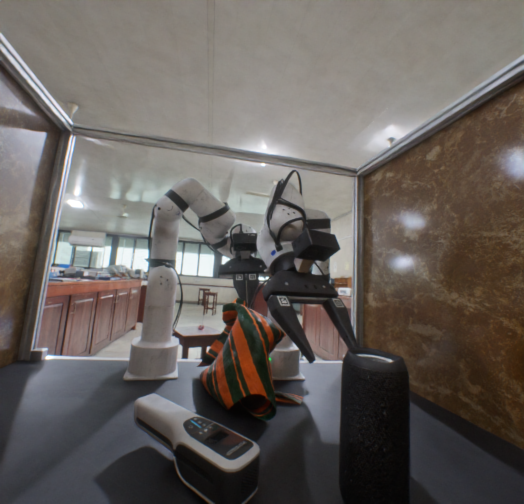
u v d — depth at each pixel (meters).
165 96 2.978
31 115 0.665
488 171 0.550
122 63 2.532
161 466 0.355
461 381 0.562
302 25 2.038
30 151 0.677
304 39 2.158
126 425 0.445
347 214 7.189
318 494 0.324
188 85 2.782
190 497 0.307
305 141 3.734
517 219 0.489
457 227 0.608
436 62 2.273
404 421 0.291
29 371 0.637
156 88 2.856
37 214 0.735
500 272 0.509
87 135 0.830
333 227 7.973
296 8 1.910
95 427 0.432
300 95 2.820
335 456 0.402
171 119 3.418
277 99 2.909
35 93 0.639
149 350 0.657
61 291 2.238
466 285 0.574
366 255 0.938
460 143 0.619
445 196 0.647
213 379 0.549
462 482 0.357
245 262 0.750
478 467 0.390
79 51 2.413
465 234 0.587
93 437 0.405
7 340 0.658
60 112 0.745
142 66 2.557
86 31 2.200
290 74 2.541
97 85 2.859
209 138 3.821
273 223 0.503
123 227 9.403
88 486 0.310
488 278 0.530
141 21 2.087
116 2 1.942
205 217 0.788
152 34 2.200
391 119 3.105
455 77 2.415
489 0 1.739
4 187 0.601
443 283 0.630
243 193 6.176
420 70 2.372
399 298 0.764
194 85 2.776
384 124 3.211
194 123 3.476
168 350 0.678
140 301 5.494
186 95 2.940
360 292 0.933
